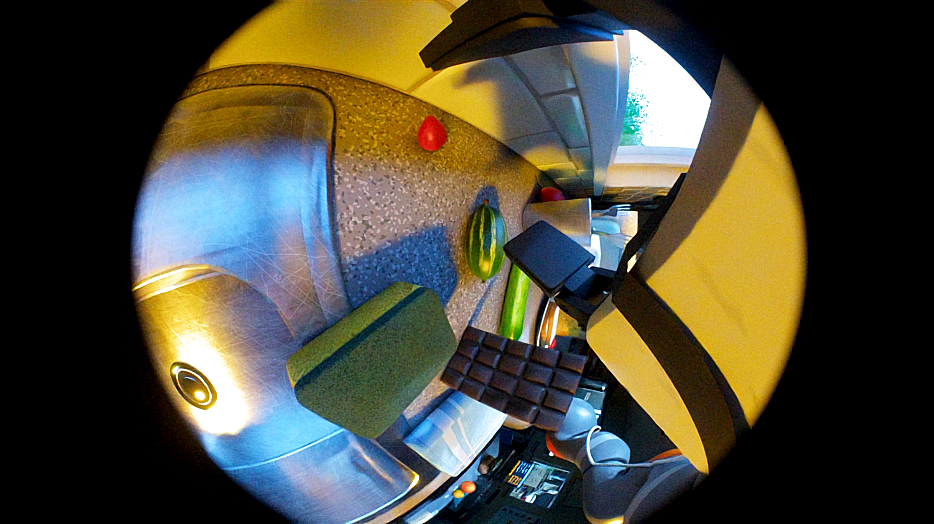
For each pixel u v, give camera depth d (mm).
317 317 77
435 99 115
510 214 254
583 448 239
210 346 68
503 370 141
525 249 95
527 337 372
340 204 87
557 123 155
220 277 96
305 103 53
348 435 184
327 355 61
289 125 52
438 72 83
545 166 331
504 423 480
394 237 118
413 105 112
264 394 112
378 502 71
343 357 60
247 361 108
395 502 81
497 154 218
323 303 80
